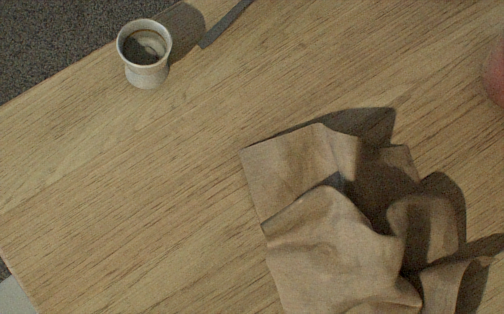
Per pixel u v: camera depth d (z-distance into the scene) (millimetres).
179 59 957
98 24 1782
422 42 980
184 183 913
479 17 994
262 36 971
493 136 949
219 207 907
